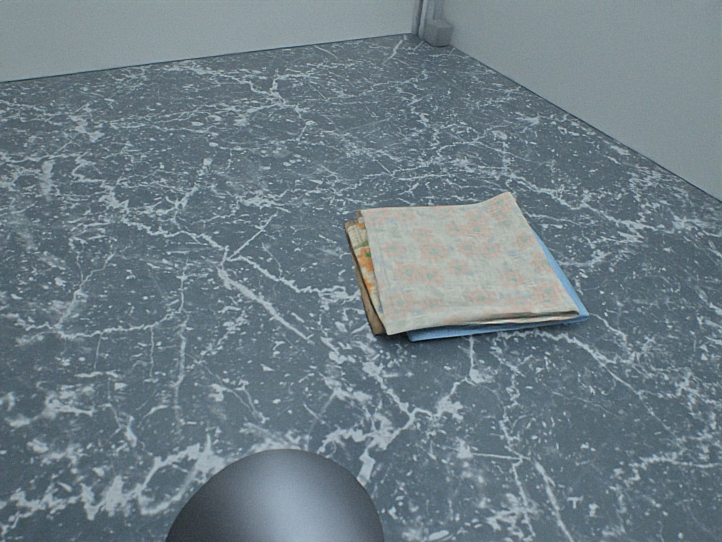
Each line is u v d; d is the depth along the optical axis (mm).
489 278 372
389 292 355
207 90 579
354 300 362
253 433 283
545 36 615
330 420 293
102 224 398
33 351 308
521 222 410
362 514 249
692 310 386
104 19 564
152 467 264
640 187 509
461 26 725
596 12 553
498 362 333
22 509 243
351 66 664
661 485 281
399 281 363
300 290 365
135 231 395
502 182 492
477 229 413
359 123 553
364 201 450
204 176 456
